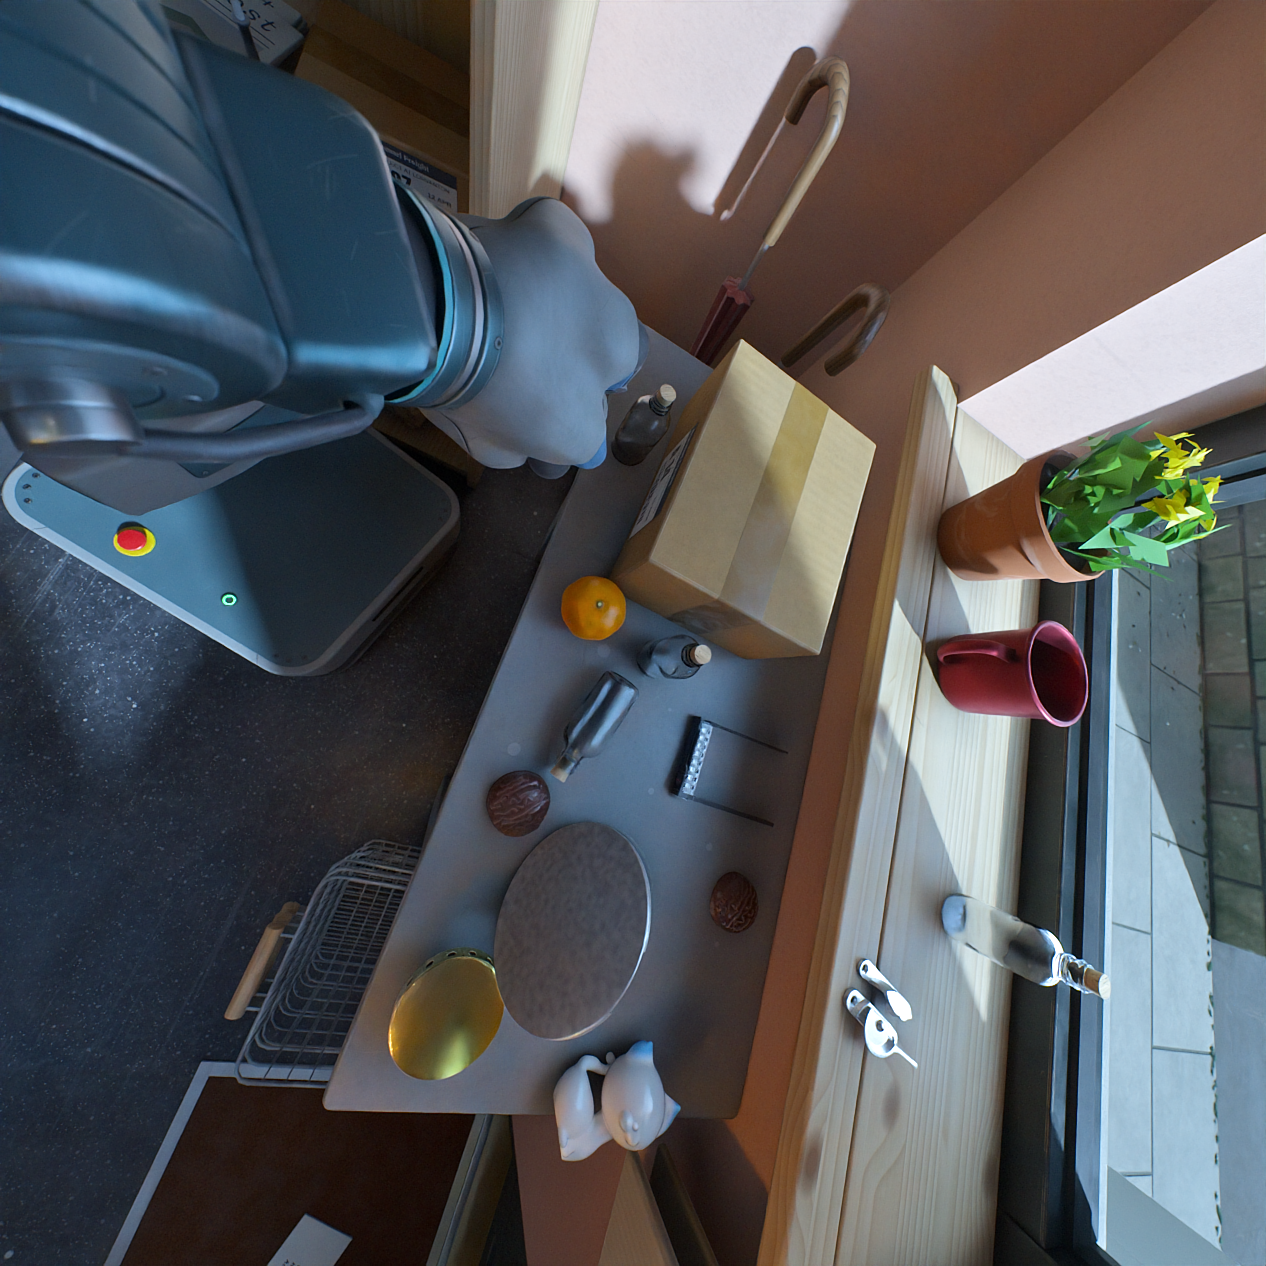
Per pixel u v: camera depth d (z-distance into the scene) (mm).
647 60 559
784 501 386
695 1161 433
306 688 944
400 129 505
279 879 884
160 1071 786
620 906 303
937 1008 369
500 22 330
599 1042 371
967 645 374
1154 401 436
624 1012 381
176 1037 799
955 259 608
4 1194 703
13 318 56
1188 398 424
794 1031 394
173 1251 760
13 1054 726
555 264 152
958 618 450
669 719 435
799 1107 318
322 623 760
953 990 379
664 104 592
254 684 911
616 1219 392
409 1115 907
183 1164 778
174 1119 782
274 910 875
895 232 645
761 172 628
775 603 368
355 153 101
